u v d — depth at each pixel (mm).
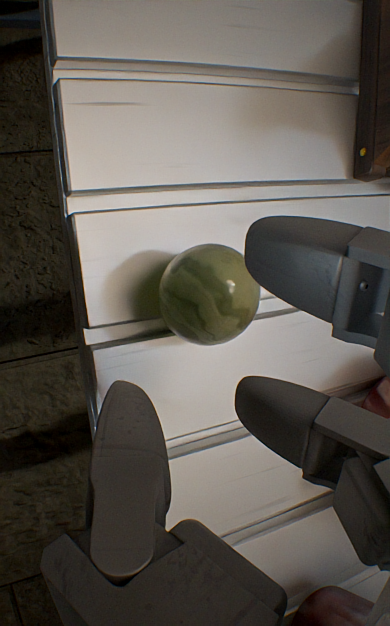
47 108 986
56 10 211
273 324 269
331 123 281
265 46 259
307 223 128
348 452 147
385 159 273
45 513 1023
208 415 254
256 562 273
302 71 270
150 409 116
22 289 985
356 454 140
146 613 72
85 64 223
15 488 994
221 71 254
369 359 302
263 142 261
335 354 289
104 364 230
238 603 73
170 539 87
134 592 75
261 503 272
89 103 220
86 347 234
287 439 153
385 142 266
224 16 248
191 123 243
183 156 242
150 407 117
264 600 76
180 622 71
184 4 237
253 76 267
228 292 189
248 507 268
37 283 997
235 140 254
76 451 1048
